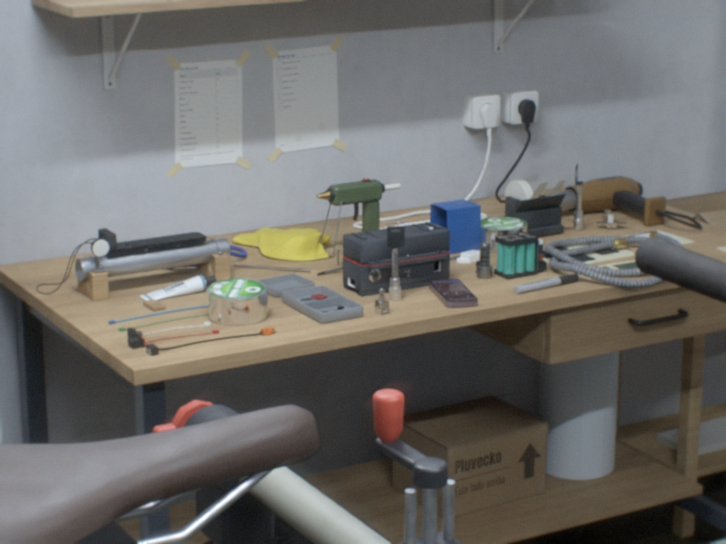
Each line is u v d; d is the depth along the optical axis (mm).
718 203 3995
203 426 997
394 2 3595
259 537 1429
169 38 3363
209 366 2776
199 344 2832
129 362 2745
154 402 2787
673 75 4016
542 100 3845
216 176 3486
